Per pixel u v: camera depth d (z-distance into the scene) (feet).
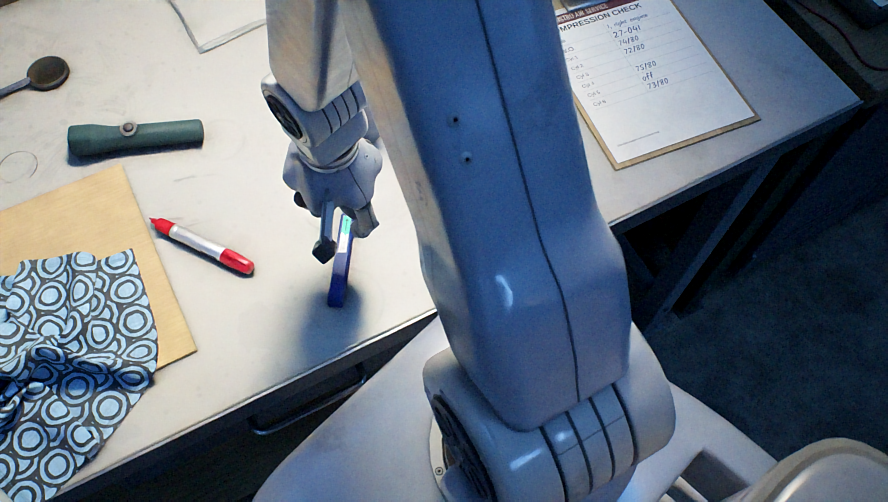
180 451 3.187
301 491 1.770
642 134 3.444
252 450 5.260
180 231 3.150
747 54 3.689
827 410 5.940
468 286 1.144
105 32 3.739
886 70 3.645
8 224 3.215
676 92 3.557
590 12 3.791
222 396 2.888
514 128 1.060
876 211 6.784
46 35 3.728
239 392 2.896
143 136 3.333
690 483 2.013
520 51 1.024
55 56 3.627
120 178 3.324
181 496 5.115
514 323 1.146
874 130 4.373
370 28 0.999
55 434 2.779
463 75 1.002
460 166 1.047
